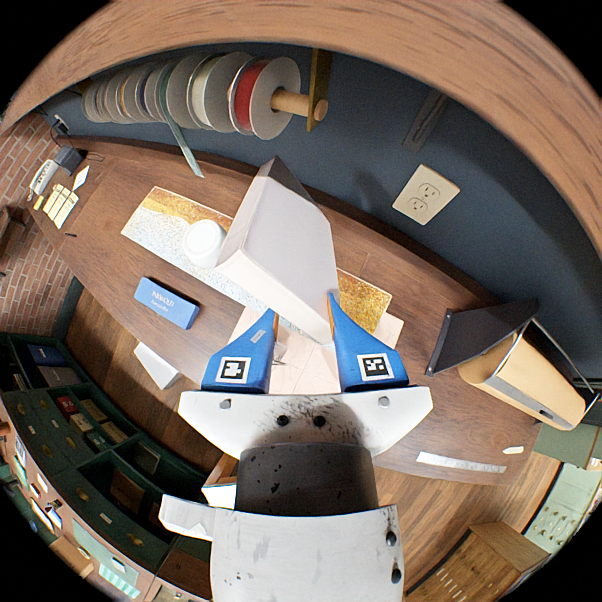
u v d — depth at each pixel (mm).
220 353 125
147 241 460
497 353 283
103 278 434
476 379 306
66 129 398
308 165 355
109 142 432
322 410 91
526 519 919
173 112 109
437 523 1042
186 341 423
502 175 172
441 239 355
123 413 1118
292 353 432
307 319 170
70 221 462
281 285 137
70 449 477
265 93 96
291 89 114
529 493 1040
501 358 268
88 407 928
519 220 205
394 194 323
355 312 454
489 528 885
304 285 161
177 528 52
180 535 477
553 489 903
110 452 695
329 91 195
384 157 264
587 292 172
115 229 463
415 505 1099
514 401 284
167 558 320
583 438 505
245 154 389
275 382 419
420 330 455
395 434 79
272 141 327
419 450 399
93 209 474
